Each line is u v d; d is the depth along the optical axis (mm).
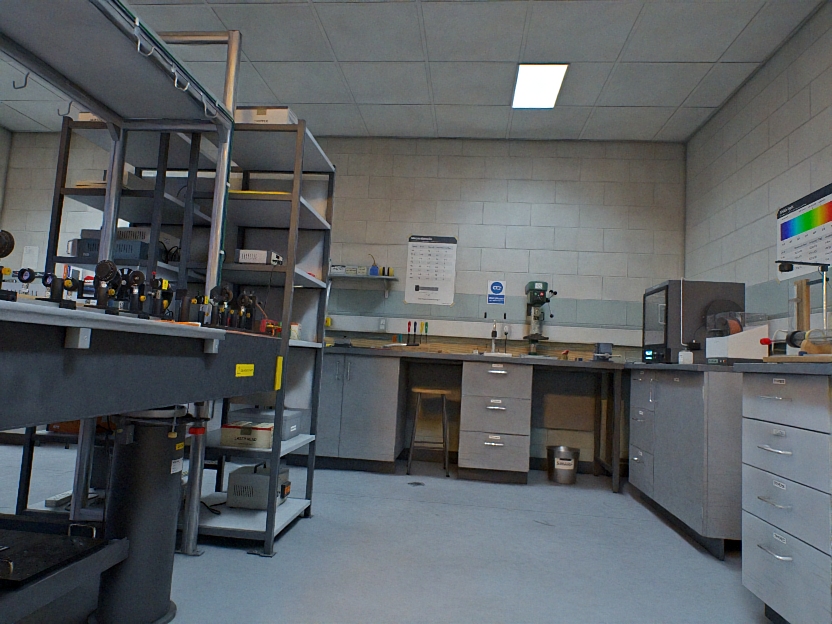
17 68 4044
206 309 2333
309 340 2964
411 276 4769
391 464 4050
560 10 3030
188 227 2455
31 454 2443
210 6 3169
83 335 1039
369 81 3934
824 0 2823
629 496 3750
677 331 3218
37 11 1689
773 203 3245
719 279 3903
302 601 1882
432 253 4770
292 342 2433
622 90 3854
